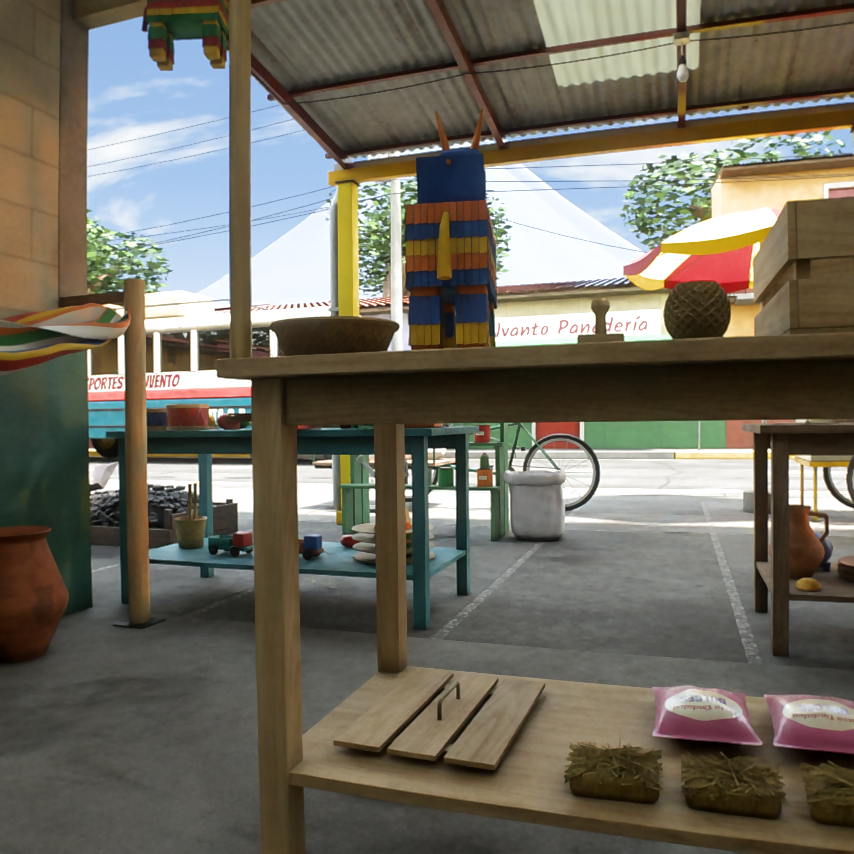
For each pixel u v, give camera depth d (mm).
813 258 893
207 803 1476
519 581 3536
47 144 2883
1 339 2244
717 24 3899
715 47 4162
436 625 2791
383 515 1536
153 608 3078
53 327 2386
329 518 5949
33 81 2811
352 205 5544
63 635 2676
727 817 937
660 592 3258
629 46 4190
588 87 4614
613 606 3030
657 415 923
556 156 5079
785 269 960
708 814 946
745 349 854
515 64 4409
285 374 1045
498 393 987
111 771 1612
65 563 2963
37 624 2348
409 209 1215
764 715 1263
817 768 982
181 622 2858
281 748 1085
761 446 2879
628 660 2344
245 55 1087
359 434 2770
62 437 2959
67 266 2987
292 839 1092
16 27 2727
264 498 1090
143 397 2836
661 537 4767
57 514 2928
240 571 3848
